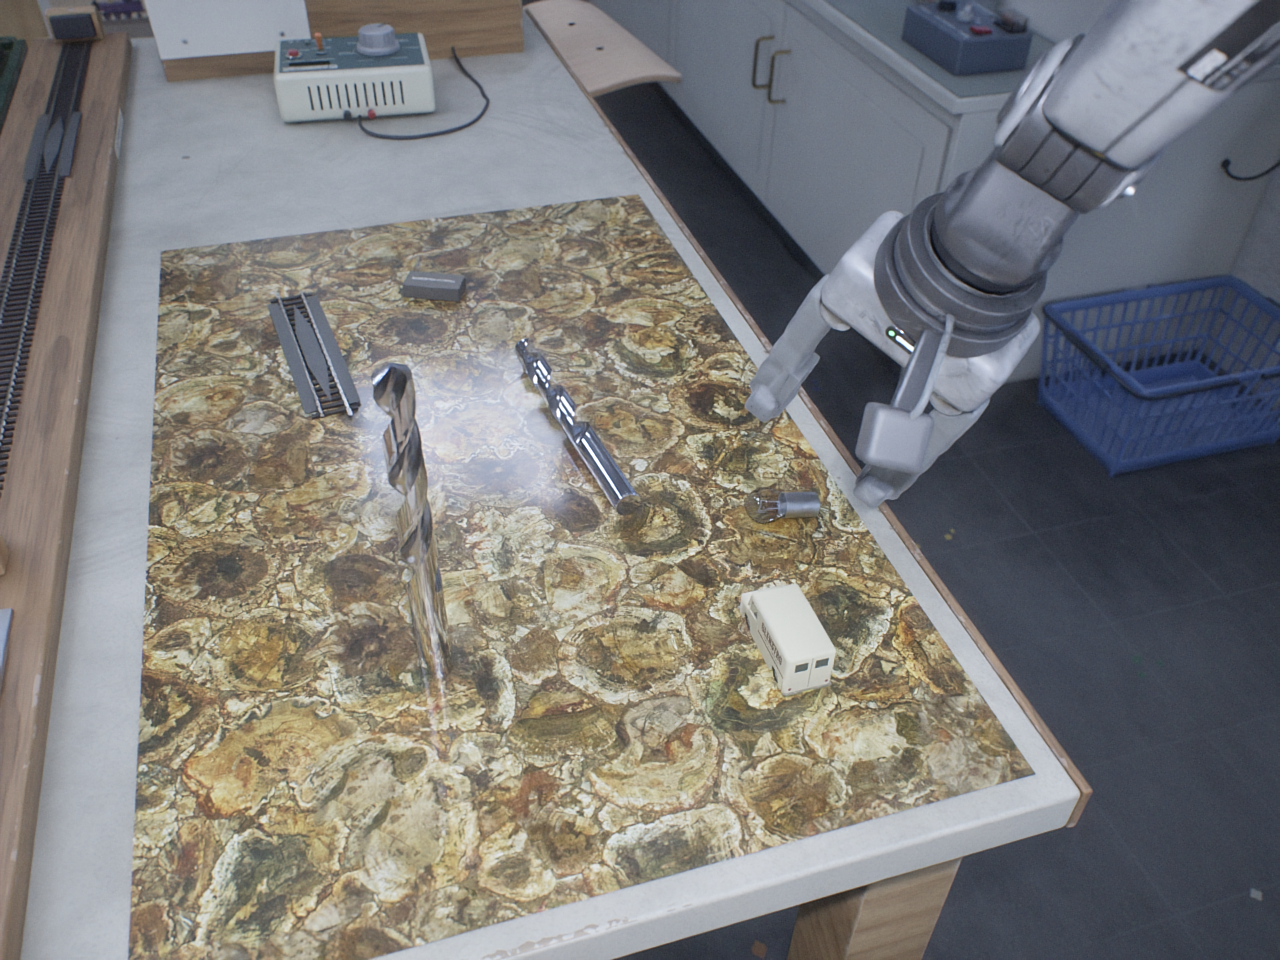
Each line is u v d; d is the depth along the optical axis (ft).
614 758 1.734
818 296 1.656
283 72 3.512
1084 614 5.766
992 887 4.563
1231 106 6.444
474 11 4.047
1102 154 1.128
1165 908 4.507
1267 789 4.959
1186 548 6.172
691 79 9.824
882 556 2.099
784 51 7.781
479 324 2.701
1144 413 7.131
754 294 8.210
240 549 2.077
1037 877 4.602
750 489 2.242
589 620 1.957
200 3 3.694
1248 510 6.433
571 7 6.322
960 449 6.821
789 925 4.417
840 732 1.781
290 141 3.519
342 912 1.528
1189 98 0.963
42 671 1.778
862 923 2.043
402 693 1.824
